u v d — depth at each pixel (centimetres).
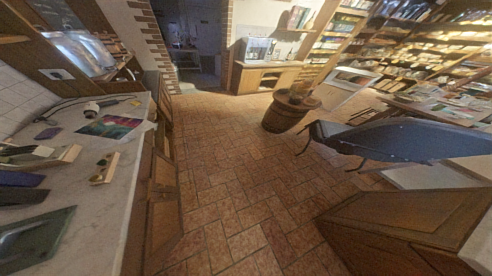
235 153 150.0
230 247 85.3
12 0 77.1
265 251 84.7
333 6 190.1
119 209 38.7
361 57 300.1
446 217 51.8
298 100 119.6
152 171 66.8
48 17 96.1
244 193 114.0
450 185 112.1
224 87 291.2
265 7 180.5
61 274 28.3
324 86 231.2
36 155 43.5
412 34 293.2
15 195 34.1
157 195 63.8
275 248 86.2
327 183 126.4
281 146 163.7
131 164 51.2
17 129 61.6
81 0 122.9
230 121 201.1
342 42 257.5
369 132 79.1
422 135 66.6
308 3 193.7
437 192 70.6
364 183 128.8
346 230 69.7
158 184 68.9
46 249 30.5
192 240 86.9
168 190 80.3
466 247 36.9
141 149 59.9
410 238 48.2
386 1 210.2
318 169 138.9
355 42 263.0
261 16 188.8
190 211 100.6
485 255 34.0
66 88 83.8
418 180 114.2
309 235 92.9
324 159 150.9
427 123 62.0
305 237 91.8
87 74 87.2
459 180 116.8
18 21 55.2
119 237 33.8
